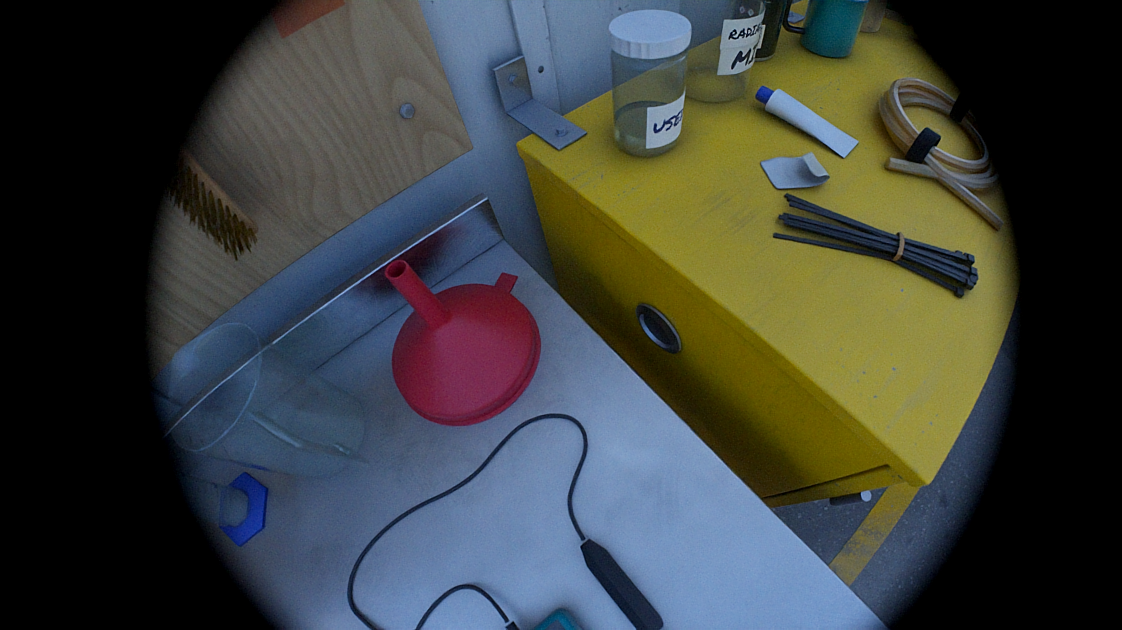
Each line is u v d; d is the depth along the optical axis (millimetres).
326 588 304
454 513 330
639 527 312
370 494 344
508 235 609
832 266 297
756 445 406
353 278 387
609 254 409
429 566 310
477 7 354
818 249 306
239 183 286
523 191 568
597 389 375
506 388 360
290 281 416
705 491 320
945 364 247
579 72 489
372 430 376
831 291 286
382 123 339
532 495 333
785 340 270
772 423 347
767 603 272
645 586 289
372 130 337
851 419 243
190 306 314
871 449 243
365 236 447
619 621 278
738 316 284
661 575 292
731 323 295
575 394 374
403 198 448
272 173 301
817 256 303
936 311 267
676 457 336
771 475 422
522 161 530
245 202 299
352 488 348
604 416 361
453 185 483
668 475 330
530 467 345
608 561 286
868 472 271
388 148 359
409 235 489
